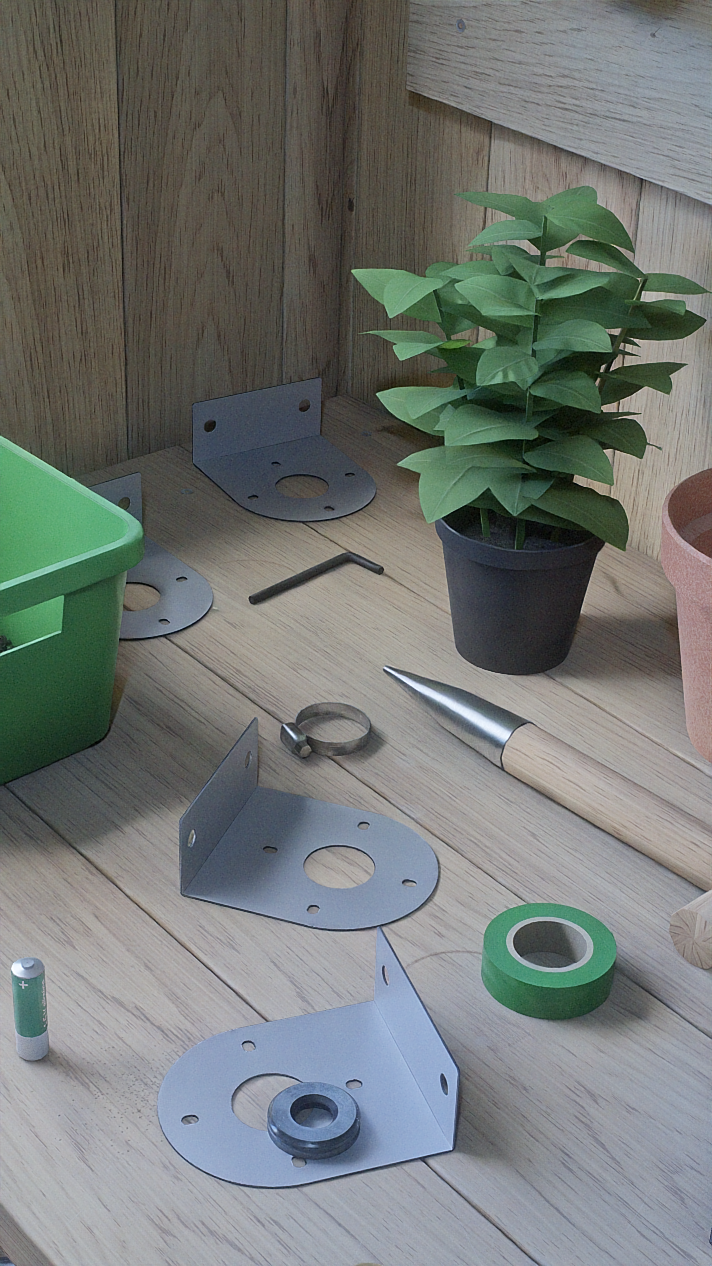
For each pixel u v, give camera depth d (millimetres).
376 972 967
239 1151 892
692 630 1115
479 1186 880
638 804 1070
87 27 1317
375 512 1399
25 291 1370
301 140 1462
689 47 1168
